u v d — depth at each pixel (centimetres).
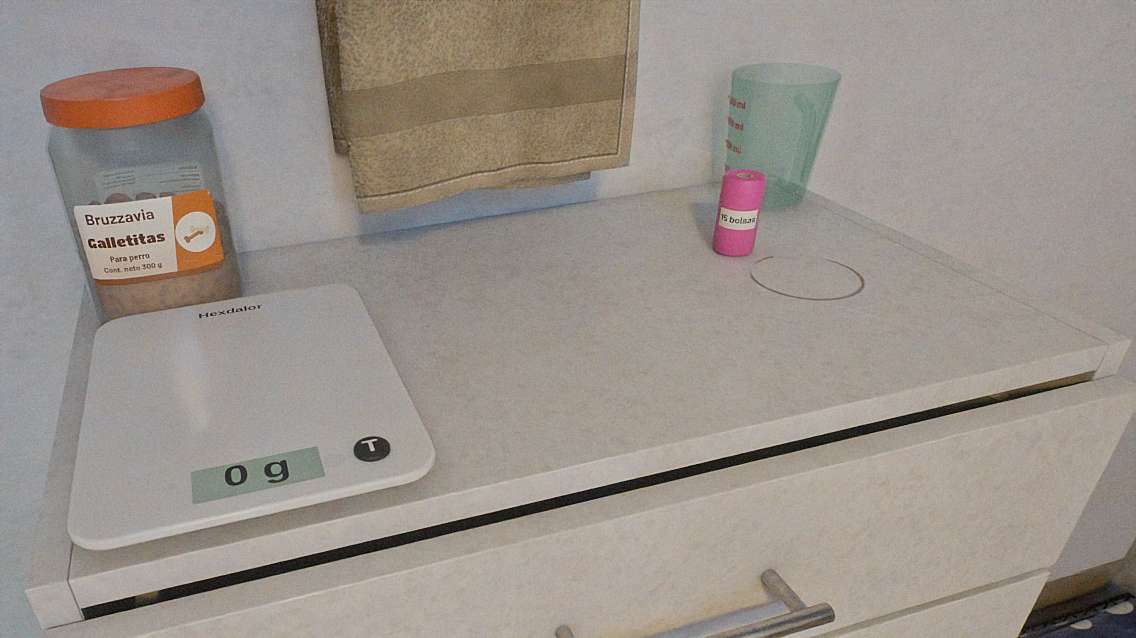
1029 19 75.4
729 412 43.0
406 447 38.5
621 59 54.5
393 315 54.1
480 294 56.3
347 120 50.3
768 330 50.4
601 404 44.1
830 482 43.2
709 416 42.8
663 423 42.4
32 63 53.9
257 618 36.1
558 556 39.8
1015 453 46.9
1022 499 49.6
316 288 54.0
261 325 49.8
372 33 47.8
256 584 36.9
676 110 69.6
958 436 44.4
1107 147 86.7
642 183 72.3
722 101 70.4
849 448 43.7
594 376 46.6
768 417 42.5
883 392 44.0
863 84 73.8
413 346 50.4
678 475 61.0
